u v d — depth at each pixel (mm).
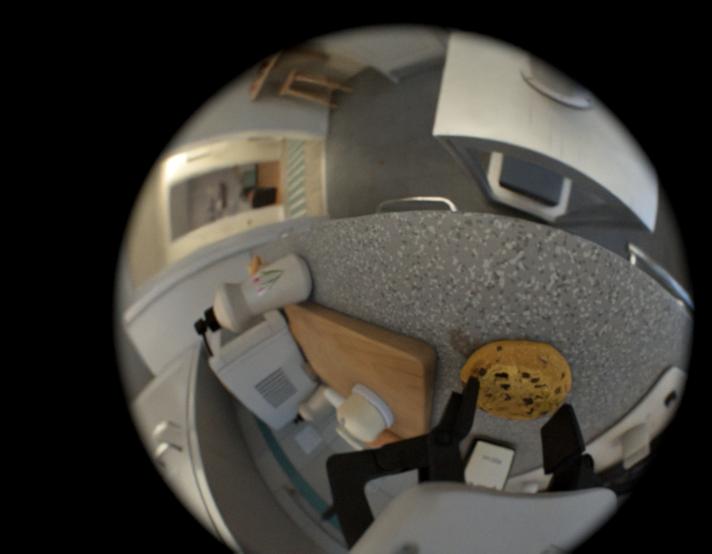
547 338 72
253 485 150
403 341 130
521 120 71
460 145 169
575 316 57
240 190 2073
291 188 1531
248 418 397
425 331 125
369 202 1070
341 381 258
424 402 137
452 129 134
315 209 1446
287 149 1208
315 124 698
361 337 142
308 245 168
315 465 326
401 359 122
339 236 131
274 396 364
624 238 228
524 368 77
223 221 1106
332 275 164
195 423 103
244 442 300
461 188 708
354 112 630
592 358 54
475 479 100
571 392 69
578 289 51
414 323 128
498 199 545
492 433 136
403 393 148
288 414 413
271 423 351
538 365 71
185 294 260
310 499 216
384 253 113
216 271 387
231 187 1786
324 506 208
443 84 73
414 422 172
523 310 76
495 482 90
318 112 612
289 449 350
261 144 915
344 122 723
